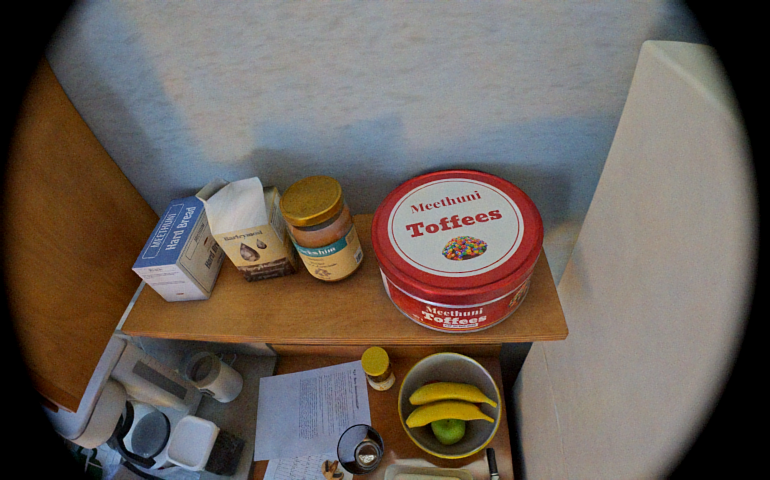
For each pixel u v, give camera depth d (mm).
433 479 621
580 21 291
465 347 793
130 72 358
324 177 383
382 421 769
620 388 286
